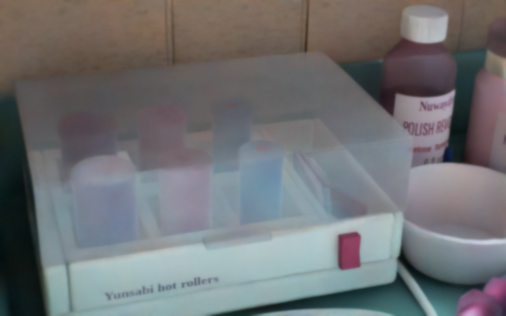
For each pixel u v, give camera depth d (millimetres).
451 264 518
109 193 462
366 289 527
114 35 610
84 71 615
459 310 483
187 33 626
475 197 581
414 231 515
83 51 608
